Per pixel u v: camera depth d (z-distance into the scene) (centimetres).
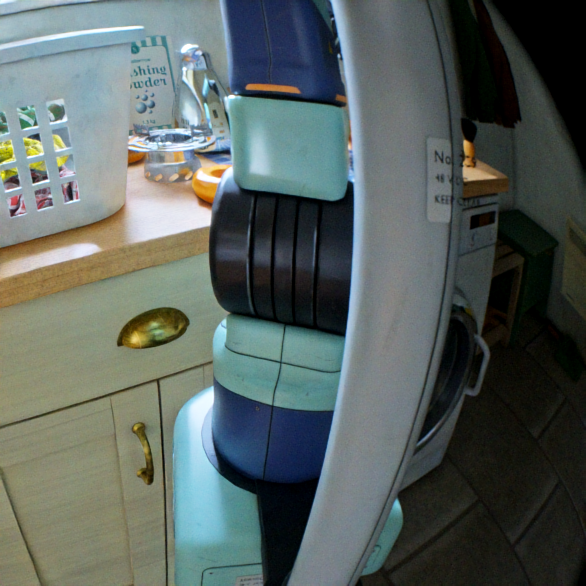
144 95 96.6
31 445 76.7
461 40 90.6
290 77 27.2
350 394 20.5
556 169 91.1
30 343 67.6
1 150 71.2
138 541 94.3
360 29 11.3
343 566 25.2
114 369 72.1
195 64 78.2
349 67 13.2
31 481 81.6
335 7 12.0
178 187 73.6
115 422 77.2
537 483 89.7
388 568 100.3
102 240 63.1
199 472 46.2
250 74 29.3
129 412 76.7
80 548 93.3
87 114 57.5
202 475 45.8
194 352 73.1
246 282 34.9
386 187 14.2
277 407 37.6
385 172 13.9
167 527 93.8
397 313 16.3
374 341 17.8
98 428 77.3
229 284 35.9
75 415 75.2
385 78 11.6
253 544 39.0
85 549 93.7
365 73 12.4
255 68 28.8
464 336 82.9
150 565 99.8
